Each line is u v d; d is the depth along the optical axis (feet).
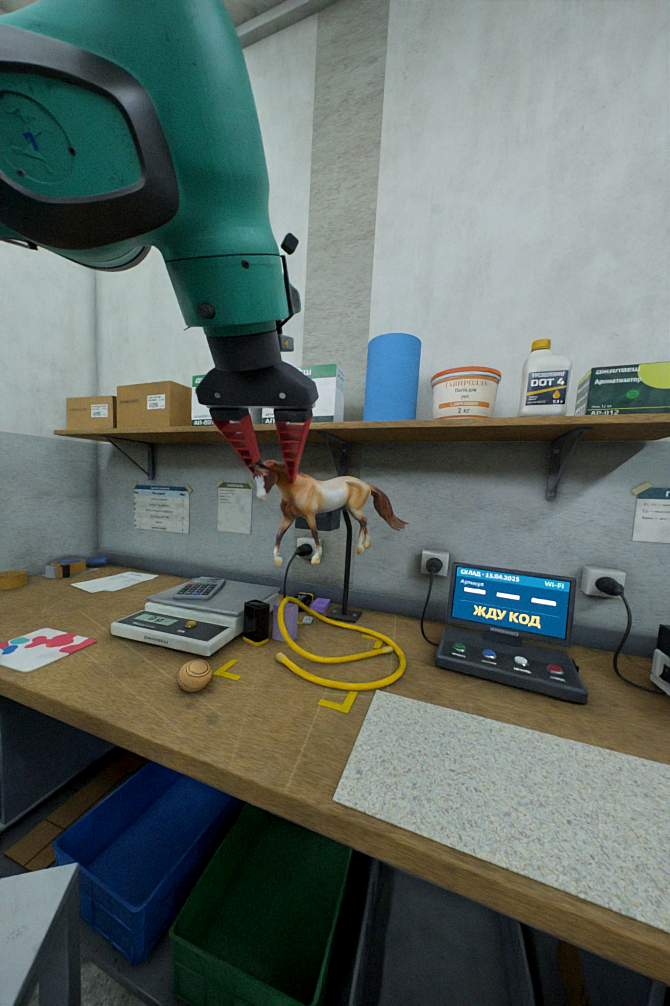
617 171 2.538
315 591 3.597
